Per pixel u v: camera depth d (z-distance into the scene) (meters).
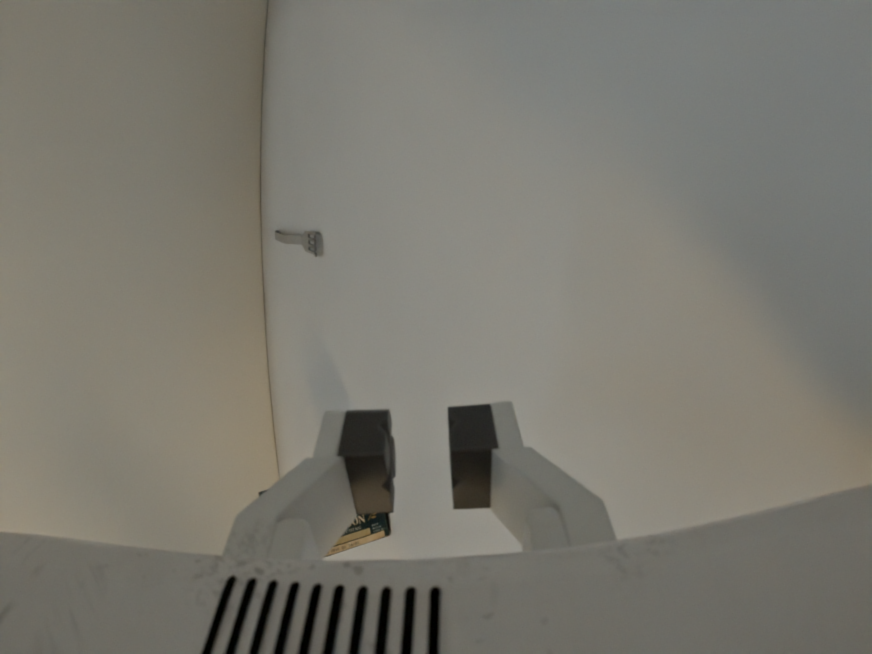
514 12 0.179
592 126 0.158
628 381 0.162
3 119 0.446
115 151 0.536
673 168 0.134
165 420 0.711
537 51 0.173
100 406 0.644
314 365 0.514
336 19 0.347
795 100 0.096
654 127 0.136
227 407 0.762
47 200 0.508
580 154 0.165
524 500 0.087
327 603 0.055
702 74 0.117
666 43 0.125
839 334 0.096
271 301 0.677
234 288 0.697
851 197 0.089
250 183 0.651
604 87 0.150
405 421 0.328
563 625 0.051
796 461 0.109
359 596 0.056
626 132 0.146
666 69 0.127
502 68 0.193
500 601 0.055
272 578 0.059
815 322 0.102
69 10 0.440
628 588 0.054
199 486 0.785
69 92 0.474
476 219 0.227
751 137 0.109
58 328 0.573
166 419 0.711
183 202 0.612
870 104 0.082
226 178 0.631
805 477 0.107
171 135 0.568
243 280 0.700
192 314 0.677
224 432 0.775
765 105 0.103
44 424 0.601
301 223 0.489
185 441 0.742
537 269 0.195
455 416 0.103
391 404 0.345
